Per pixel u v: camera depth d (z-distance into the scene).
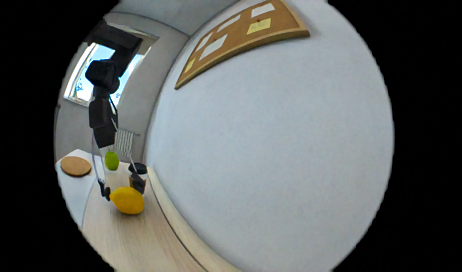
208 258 0.122
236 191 0.160
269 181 0.129
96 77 0.071
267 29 0.163
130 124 1.000
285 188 0.112
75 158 0.121
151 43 0.957
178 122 0.385
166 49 1.105
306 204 0.087
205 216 0.192
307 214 0.081
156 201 0.274
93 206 0.078
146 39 0.872
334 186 0.068
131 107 0.979
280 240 0.088
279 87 0.145
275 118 0.143
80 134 0.446
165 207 0.264
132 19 0.454
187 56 0.684
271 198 0.120
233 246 0.129
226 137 0.200
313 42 0.096
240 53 0.229
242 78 0.205
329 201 0.067
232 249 0.127
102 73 0.078
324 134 0.091
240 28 0.247
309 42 0.102
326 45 0.076
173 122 0.429
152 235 0.134
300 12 0.095
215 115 0.237
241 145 0.174
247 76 0.196
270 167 0.133
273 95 0.150
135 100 1.001
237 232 0.135
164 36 1.002
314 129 0.101
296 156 0.113
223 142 0.203
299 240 0.070
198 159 0.246
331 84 0.084
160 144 0.518
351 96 0.061
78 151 0.178
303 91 0.116
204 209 0.199
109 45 0.059
